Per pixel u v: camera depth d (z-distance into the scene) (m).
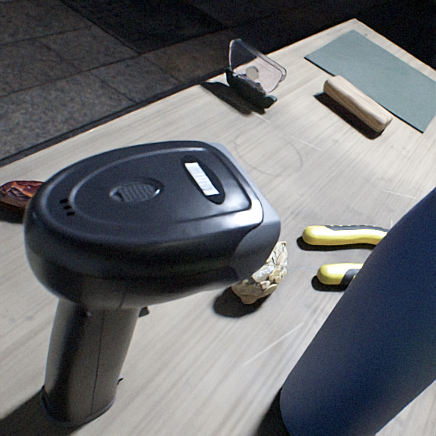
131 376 0.299
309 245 0.445
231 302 0.367
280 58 0.677
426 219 0.205
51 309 0.306
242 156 0.492
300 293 0.402
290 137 0.553
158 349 0.318
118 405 0.284
